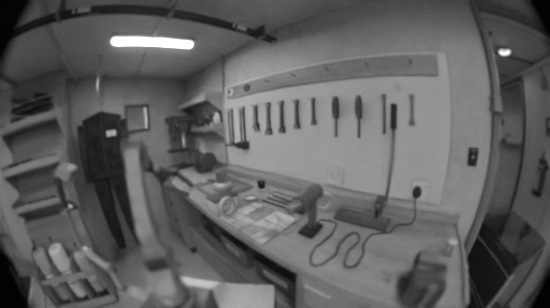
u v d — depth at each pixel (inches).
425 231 23.91
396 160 30.10
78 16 9.77
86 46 22.37
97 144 41.99
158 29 29.41
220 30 40.37
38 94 15.12
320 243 26.24
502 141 48.16
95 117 40.39
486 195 17.01
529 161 18.65
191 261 61.93
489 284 9.98
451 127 22.38
